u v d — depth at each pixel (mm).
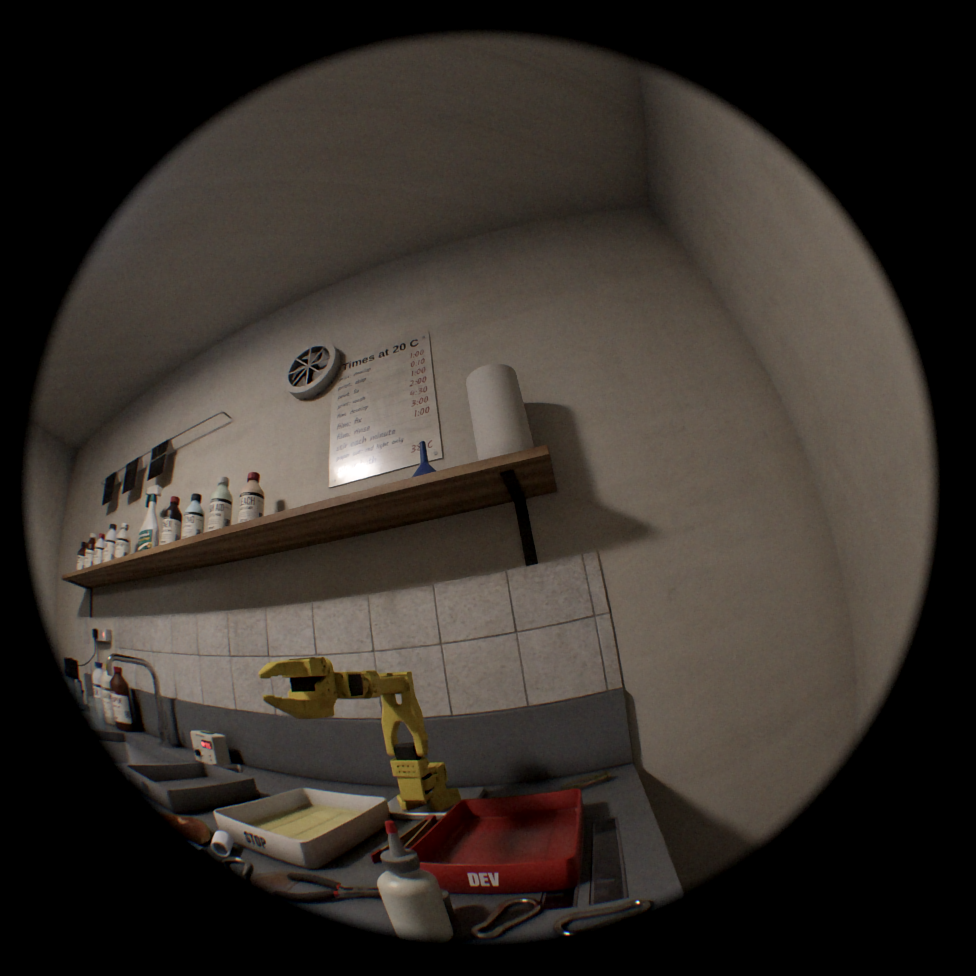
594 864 276
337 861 317
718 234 822
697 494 807
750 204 608
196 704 868
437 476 757
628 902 175
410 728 558
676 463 842
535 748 683
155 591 1074
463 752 708
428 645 825
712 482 807
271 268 1213
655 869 226
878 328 382
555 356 1009
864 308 402
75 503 1499
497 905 221
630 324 997
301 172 896
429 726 743
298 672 354
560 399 962
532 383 995
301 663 364
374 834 426
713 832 514
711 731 623
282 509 1040
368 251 1263
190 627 980
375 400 1086
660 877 207
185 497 1172
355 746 753
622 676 718
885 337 371
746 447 812
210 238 994
